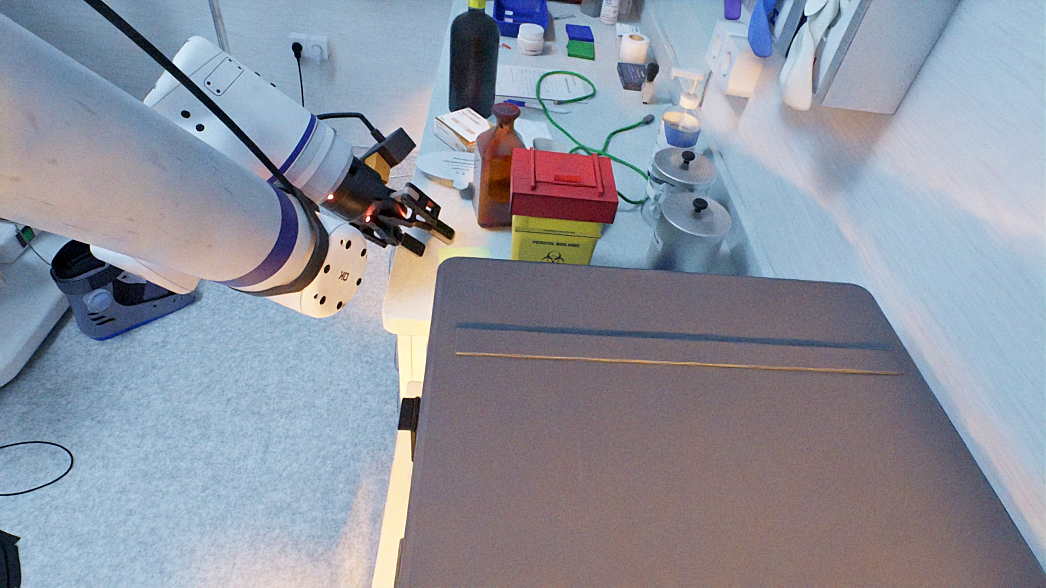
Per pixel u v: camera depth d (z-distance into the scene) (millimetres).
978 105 529
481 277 478
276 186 559
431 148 1081
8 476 1424
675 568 332
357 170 723
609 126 1238
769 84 932
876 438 418
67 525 1366
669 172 937
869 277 659
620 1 1628
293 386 1715
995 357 492
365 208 735
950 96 563
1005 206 494
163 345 1752
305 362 1780
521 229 756
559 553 328
